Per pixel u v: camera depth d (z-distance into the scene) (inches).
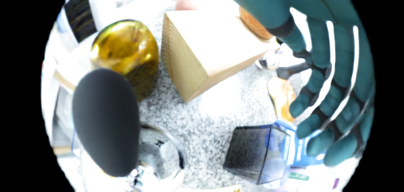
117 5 35.40
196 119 5.79
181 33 2.95
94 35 25.20
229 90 7.60
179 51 3.52
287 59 17.30
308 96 2.02
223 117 6.61
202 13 3.95
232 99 7.44
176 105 5.55
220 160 5.46
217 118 6.40
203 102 6.35
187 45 2.93
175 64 4.36
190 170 4.53
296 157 6.08
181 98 5.82
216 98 6.86
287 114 8.45
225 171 5.29
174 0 61.53
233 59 3.53
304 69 9.37
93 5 5.42
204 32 3.44
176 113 5.40
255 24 4.80
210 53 3.14
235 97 7.64
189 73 3.63
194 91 3.98
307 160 4.80
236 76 8.46
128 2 41.65
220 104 6.84
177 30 2.99
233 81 8.10
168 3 57.19
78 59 19.42
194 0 6.52
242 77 8.78
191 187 4.08
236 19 5.31
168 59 4.86
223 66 3.20
